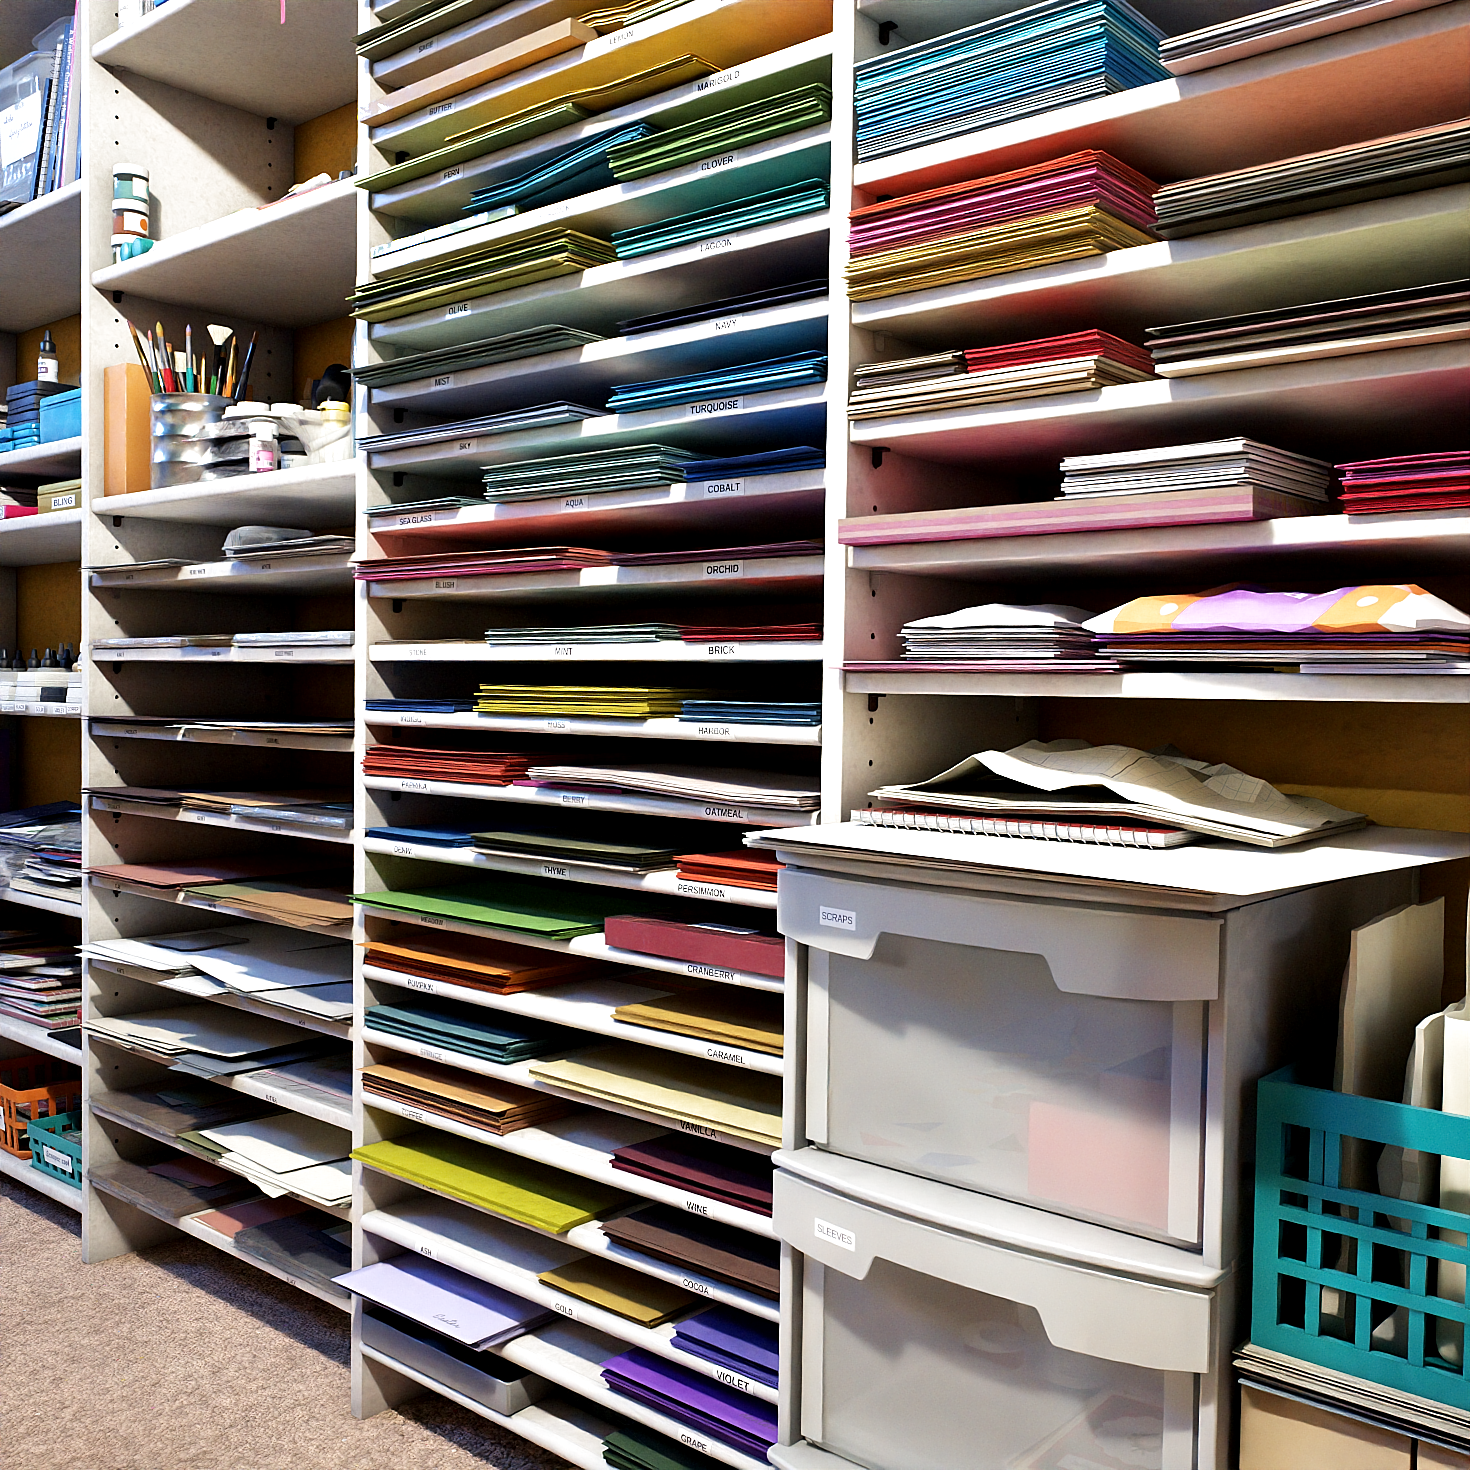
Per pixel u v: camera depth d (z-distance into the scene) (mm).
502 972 1332
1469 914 836
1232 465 890
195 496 1688
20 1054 2237
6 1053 2221
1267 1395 827
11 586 2649
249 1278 1845
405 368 1395
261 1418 1495
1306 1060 875
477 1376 1362
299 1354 1639
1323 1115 806
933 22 1086
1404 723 1104
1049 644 977
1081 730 1278
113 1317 1727
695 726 1173
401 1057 1517
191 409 1766
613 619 1655
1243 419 967
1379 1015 856
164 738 1742
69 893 1906
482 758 1350
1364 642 834
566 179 1276
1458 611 841
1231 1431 846
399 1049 1438
